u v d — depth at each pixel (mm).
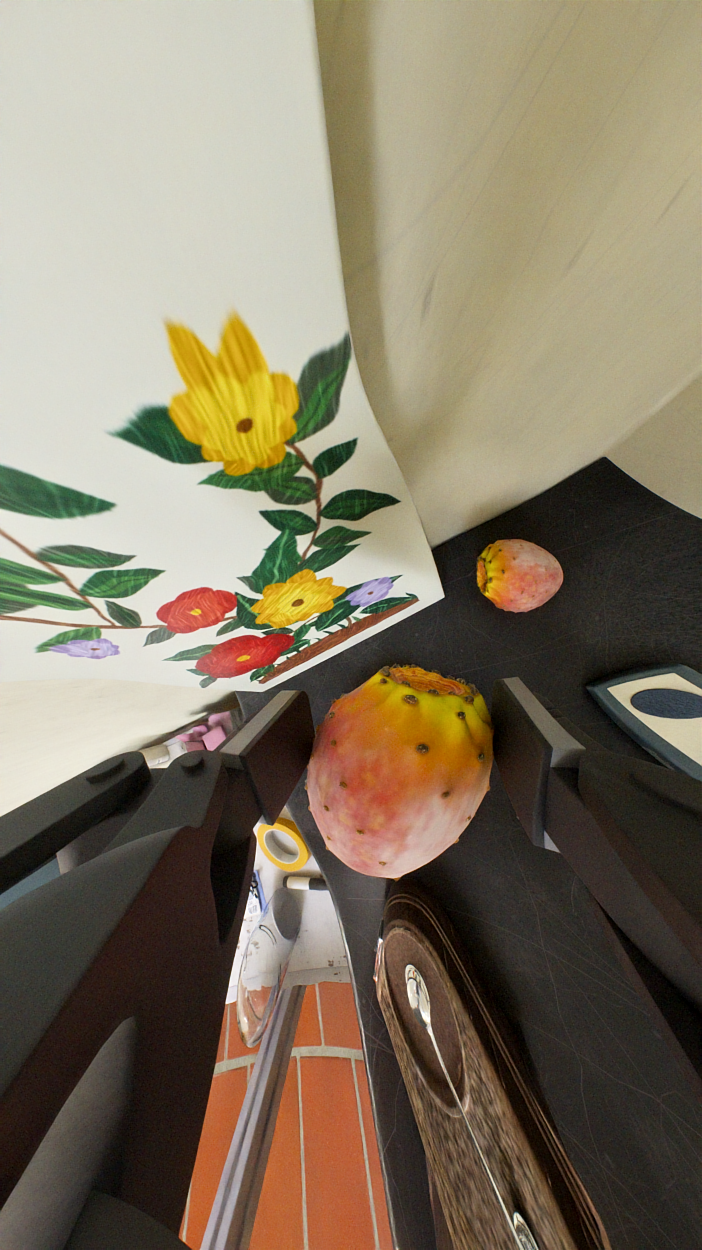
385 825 54
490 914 193
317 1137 1029
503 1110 162
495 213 64
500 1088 164
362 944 229
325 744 69
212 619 134
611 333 103
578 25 59
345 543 121
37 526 60
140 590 92
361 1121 978
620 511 179
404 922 182
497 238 66
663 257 94
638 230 84
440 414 93
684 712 154
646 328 111
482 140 58
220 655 174
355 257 56
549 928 182
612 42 62
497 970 192
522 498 199
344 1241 989
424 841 53
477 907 196
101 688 198
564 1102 185
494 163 60
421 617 237
